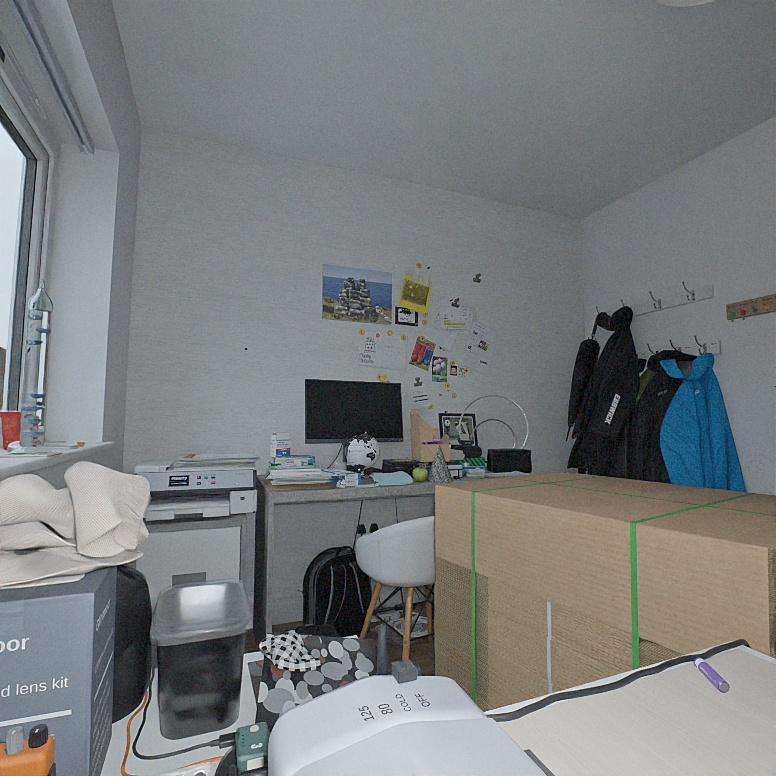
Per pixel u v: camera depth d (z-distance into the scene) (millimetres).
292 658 645
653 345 2652
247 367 2315
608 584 949
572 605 1018
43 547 463
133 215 2109
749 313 2150
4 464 870
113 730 541
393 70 1843
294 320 2420
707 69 1805
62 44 1235
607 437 2484
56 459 1085
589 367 2825
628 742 334
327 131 2247
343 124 2192
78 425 1653
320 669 646
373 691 286
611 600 943
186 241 2248
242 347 2313
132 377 2120
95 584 453
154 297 2178
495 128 2214
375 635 2161
